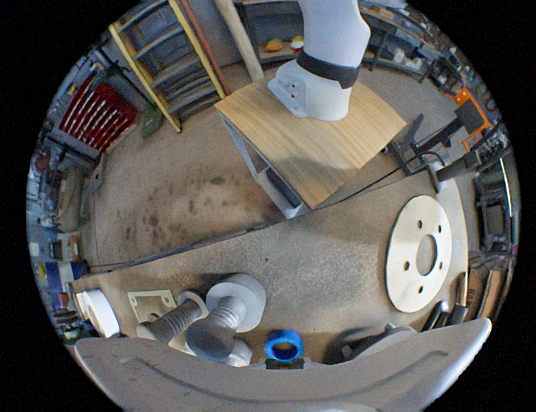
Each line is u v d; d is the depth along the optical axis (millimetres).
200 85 885
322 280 163
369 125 279
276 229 176
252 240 176
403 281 146
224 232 993
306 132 285
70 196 792
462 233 142
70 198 792
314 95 229
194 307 148
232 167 1054
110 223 1112
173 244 1009
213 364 50
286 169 276
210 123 1139
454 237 146
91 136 815
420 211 157
